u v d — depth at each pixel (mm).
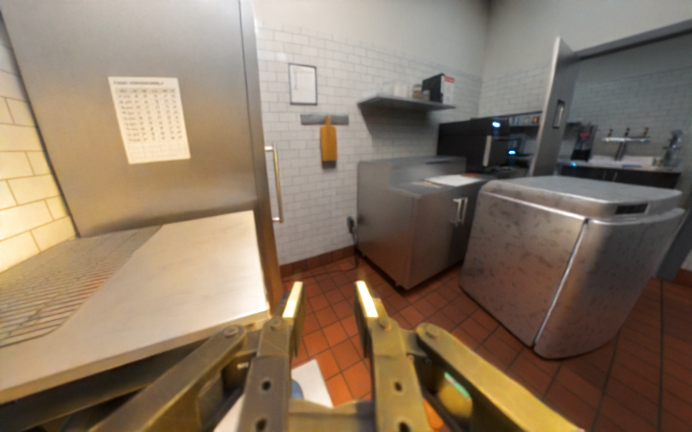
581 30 1524
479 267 1263
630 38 1284
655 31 1176
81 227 552
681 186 1883
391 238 1453
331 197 1779
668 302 1086
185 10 544
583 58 1577
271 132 1423
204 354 58
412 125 2016
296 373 252
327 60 1468
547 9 1702
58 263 350
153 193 626
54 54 441
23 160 434
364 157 1835
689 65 1731
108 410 259
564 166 2506
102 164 544
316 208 1738
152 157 598
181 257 404
